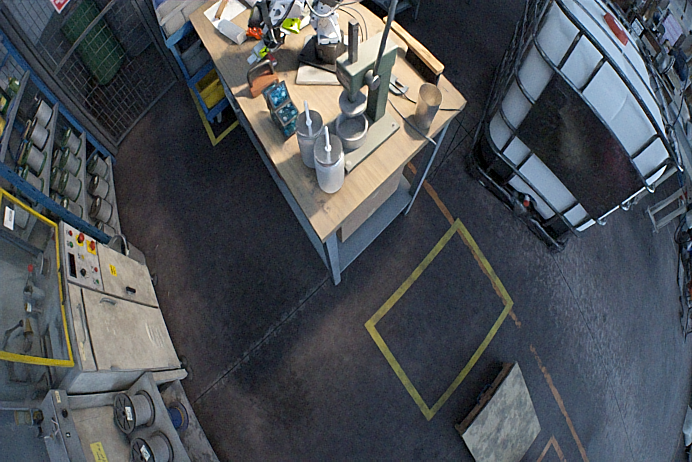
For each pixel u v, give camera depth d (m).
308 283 1.494
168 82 1.943
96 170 1.570
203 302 1.475
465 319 1.387
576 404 1.107
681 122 0.640
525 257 1.468
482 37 2.118
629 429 0.874
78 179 1.221
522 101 1.020
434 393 1.277
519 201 1.495
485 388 1.196
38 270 0.588
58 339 0.562
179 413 1.099
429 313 1.413
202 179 1.729
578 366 1.192
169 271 1.538
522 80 0.976
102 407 0.762
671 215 1.047
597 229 1.479
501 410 1.108
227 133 1.833
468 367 1.303
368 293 1.465
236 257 1.553
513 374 1.145
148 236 1.620
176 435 0.877
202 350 1.387
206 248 1.577
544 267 1.436
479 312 1.392
